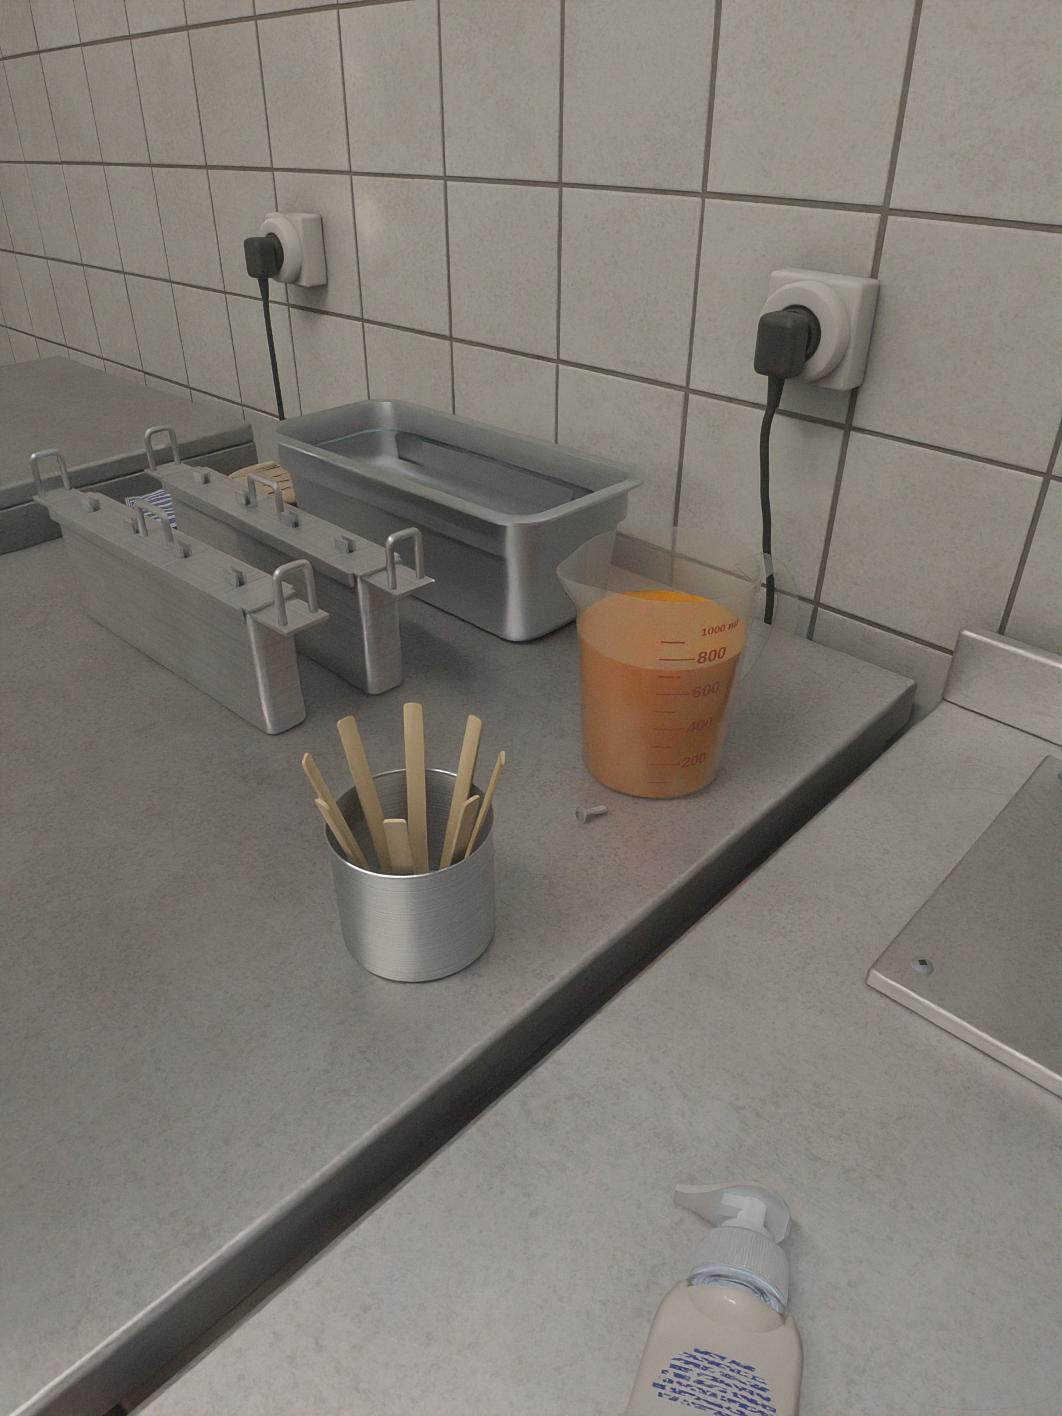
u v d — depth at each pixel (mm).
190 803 599
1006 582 668
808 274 654
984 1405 315
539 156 798
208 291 1255
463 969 486
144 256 1337
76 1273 354
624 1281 355
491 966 487
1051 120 534
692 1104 420
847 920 514
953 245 601
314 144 990
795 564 787
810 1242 366
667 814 591
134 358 1486
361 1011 463
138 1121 411
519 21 756
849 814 590
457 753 645
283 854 559
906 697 716
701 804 599
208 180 1154
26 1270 354
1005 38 532
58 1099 419
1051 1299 345
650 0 672
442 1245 366
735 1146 402
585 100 745
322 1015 461
